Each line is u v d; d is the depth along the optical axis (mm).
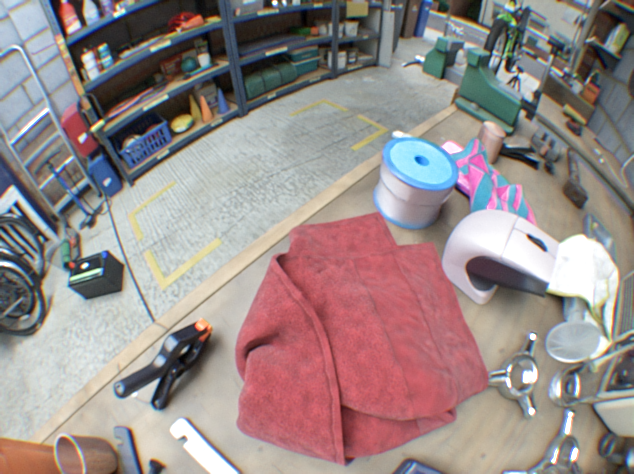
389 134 1854
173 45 1432
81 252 1288
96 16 641
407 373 159
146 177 1652
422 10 3462
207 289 242
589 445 106
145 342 208
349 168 1631
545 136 415
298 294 187
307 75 2281
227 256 1290
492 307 226
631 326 135
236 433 169
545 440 132
